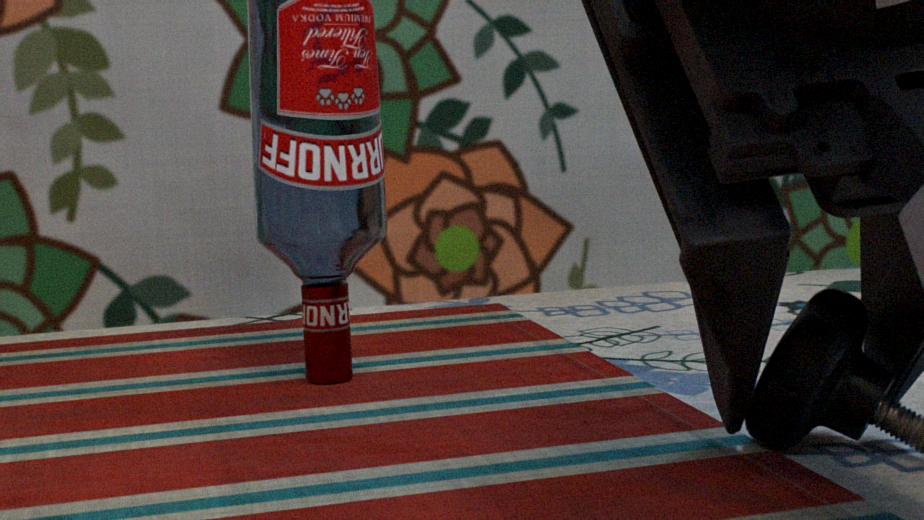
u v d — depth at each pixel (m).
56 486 0.292
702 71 0.238
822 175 0.229
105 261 0.493
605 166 0.544
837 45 0.238
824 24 0.235
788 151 0.232
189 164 0.497
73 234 0.489
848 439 0.310
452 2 0.518
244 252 0.507
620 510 0.262
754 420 0.295
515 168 0.533
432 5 0.515
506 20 0.525
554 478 0.284
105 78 0.485
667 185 0.248
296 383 0.386
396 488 0.281
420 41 0.516
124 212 0.493
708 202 0.244
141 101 0.489
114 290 0.495
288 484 0.287
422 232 0.526
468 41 0.521
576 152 0.540
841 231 0.579
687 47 0.245
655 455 0.299
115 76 0.486
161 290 0.500
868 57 0.237
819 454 0.299
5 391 0.389
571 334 0.451
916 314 0.286
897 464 0.289
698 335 0.442
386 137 0.517
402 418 0.341
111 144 0.488
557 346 0.427
